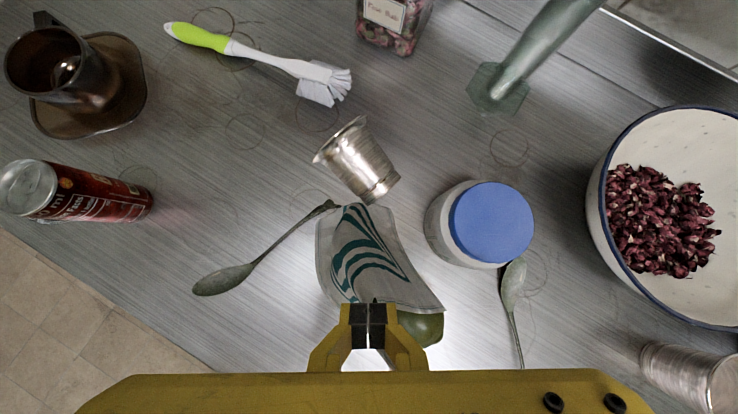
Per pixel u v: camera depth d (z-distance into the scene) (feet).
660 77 1.230
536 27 1.333
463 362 1.143
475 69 1.358
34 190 0.820
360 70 1.339
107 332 3.701
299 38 1.356
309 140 1.275
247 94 1.302
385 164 1.071
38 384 3.580
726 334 1.193
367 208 1.177
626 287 1.212
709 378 0.894
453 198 0.991
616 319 1.189
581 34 1.251
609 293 1.206
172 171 1.233
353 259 0.736
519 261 1.166
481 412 0.314
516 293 1.180
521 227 0.909
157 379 0.348
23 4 1.341
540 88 1.352
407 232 1.221
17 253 3.826
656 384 1.107
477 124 1.312
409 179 1.260
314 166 1.256
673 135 1.130
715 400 1.036
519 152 1.296
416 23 1.154
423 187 1.256
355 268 0.688
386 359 0.501
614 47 1.225
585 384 0.344
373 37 1.297
